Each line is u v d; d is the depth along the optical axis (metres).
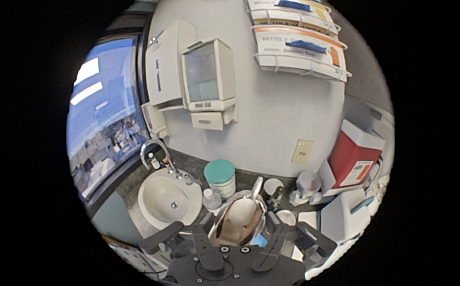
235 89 0.291
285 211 0.228
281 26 0.088
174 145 0.637
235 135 0.386
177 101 0.418
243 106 0.318
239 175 0.467
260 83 0.260
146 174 0.513
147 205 0.320
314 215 0.213
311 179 0.248
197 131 0.462
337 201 0.127
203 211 0.347
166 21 0.180
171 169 0.550
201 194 0.423
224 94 0.228
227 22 0.172
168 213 0.392
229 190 0.375
